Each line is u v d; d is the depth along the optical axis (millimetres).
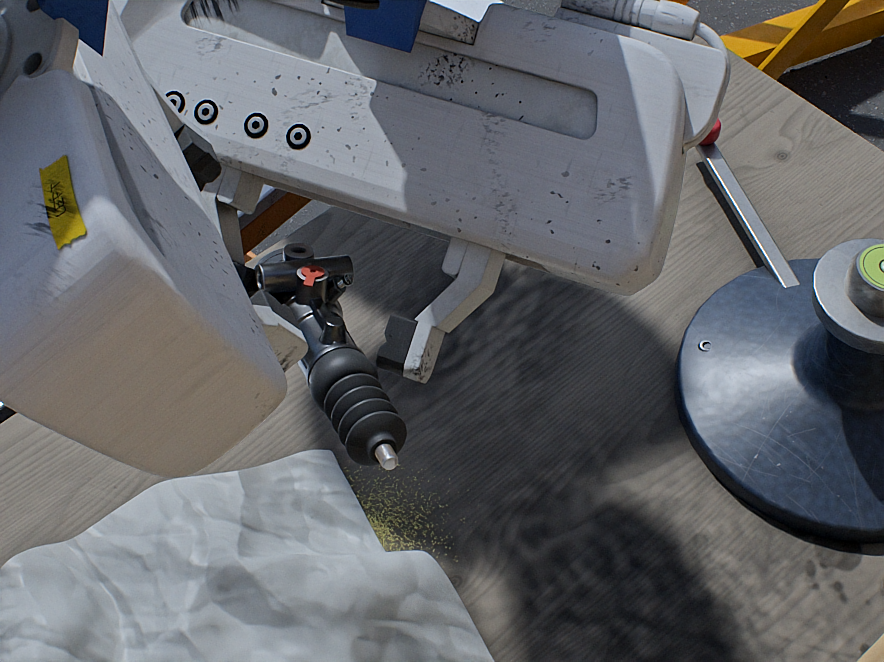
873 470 855
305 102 513
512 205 494
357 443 477
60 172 348
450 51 506
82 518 845
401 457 875
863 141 1040
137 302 345
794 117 1052
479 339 928
